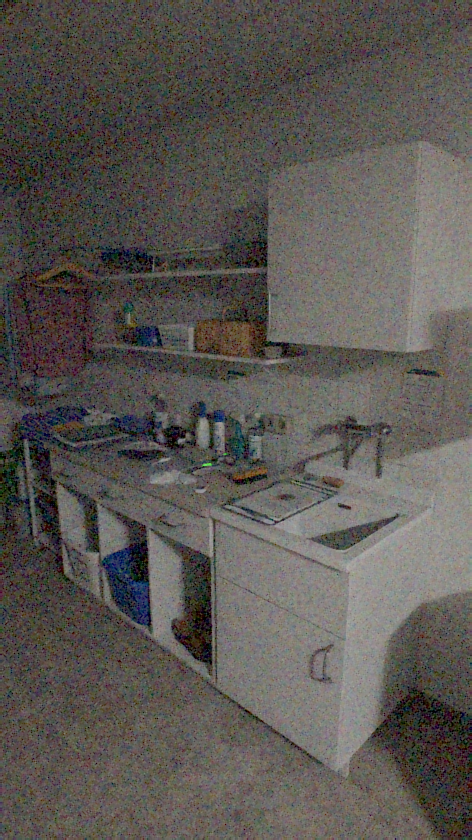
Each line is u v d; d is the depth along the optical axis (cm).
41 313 307.3
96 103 230.0
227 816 168.1
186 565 254.1
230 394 262.9
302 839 160.2
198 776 183.2
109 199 307.5
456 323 179.1
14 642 256.2
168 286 282.8
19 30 162.7
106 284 324.0
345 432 218.8
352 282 171.2
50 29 162.8
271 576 181.5
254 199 231.7
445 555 196.1
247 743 197.6
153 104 232.4
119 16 156.0
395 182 155.2
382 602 177.8
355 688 174.2
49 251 305.5
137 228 293.3
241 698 205.0
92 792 176.4
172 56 184.4
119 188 299.0
